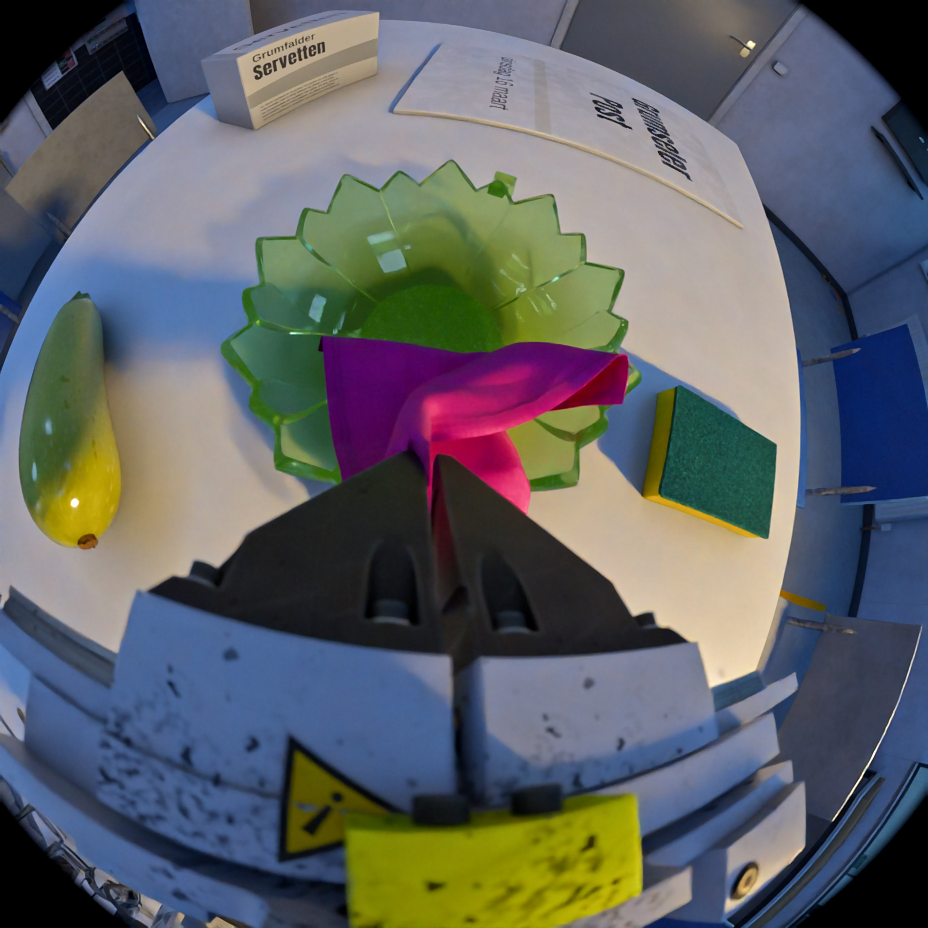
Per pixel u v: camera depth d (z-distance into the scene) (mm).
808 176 964
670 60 815
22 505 140
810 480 1160
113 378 172
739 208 294
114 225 184
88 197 341
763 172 1191
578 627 54
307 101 228
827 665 381
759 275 271
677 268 246
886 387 386
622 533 204
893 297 990
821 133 608
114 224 184
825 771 226
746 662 205
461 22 961
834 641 394
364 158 222
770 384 245
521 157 243
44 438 95
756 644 209
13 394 147
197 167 204
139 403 174
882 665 248
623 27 722
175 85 882
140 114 314
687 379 228
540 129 248
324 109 230
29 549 137
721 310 247
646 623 58
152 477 170
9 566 126
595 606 59
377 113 235
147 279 184
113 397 171
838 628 398
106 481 128
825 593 1106
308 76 196
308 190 211
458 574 60
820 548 1127
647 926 213
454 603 62
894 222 635
